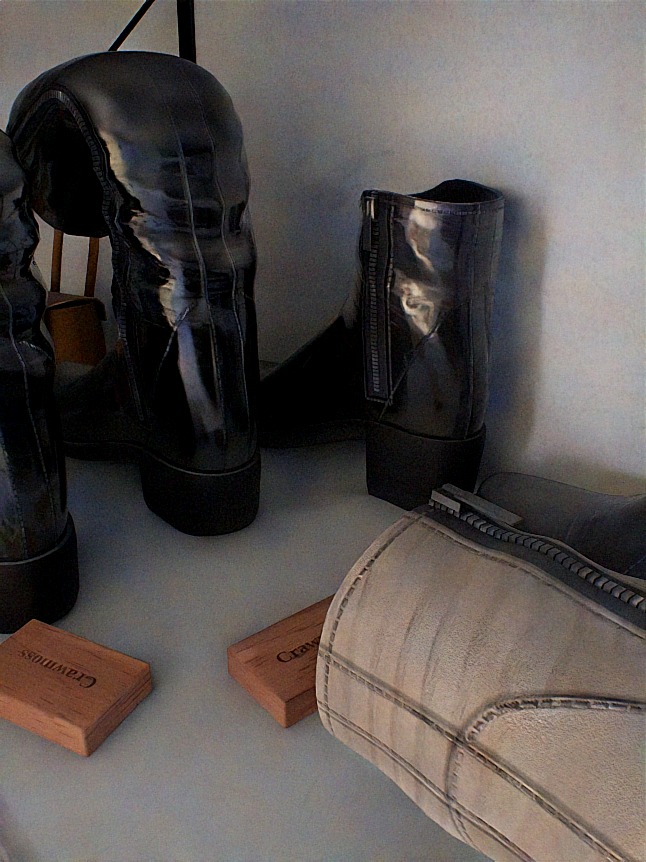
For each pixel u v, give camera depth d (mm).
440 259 417
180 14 667
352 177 572
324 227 610
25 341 346
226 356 422
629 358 446
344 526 480
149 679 347
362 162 561
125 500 505
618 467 471
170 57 421
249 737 328
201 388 422
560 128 439
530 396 506
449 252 417
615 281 440
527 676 181
